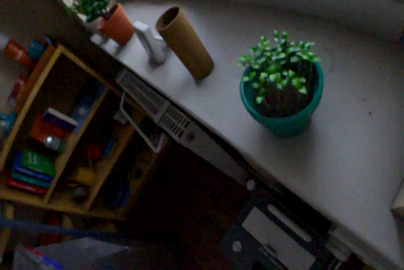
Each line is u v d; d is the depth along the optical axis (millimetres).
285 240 510
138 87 665
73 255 755
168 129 519
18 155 796
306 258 468
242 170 870
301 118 152
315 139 195
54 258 668
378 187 151
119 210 1418
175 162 1444
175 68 341
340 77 204
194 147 550
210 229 1146
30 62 712
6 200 771
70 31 891
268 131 222
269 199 572
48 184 901
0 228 679
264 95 154
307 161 191
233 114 251
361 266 739
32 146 950
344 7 204
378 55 190
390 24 173
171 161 1465
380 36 195
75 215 1392
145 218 1387
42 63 665
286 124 156
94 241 975
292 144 204
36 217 1126
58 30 842
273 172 204
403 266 118
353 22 211
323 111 200
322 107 202
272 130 192
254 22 297
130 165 1533
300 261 472
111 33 449
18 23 675
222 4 356
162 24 243
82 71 1024
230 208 1141
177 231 1235
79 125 951
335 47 219
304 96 171
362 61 197
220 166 707
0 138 797
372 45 197
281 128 164
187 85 309
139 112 1213
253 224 566
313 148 192
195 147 553
